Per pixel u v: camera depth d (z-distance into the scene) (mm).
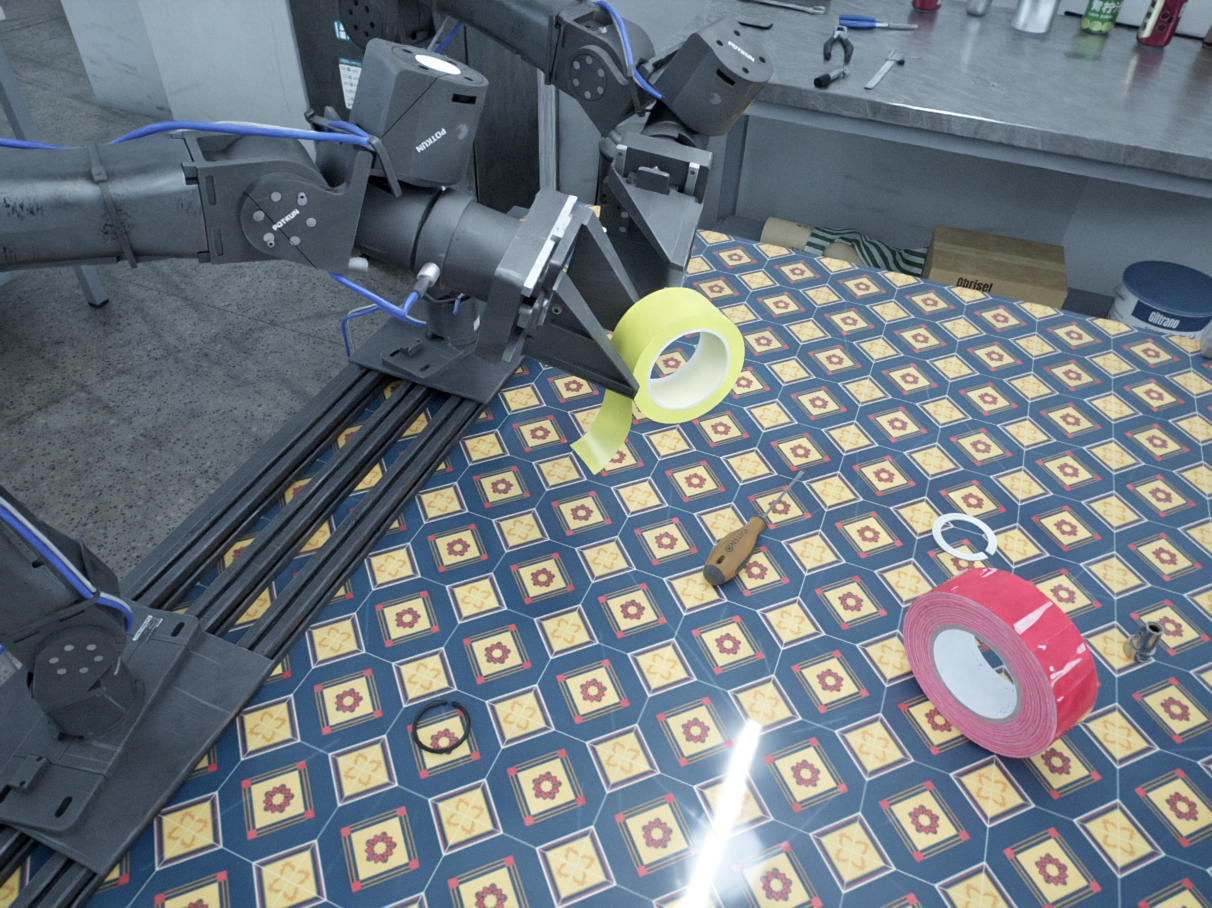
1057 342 1159
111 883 640
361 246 545
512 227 539
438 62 512
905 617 748
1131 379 1103
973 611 676
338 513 911
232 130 482
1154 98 1642
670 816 684
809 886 648
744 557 846
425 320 1105
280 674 770
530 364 1102
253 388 2218
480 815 682
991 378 1099
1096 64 1770
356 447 948
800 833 676
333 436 984
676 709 752
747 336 1155
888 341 1153
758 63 679
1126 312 1987
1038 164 1605
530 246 526
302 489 893
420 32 854
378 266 2653
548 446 992
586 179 2825
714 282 1250
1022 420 1041
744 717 748
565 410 1038
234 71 2847
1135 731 745
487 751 721
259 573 818
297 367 2284
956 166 2352
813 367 1109
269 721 737
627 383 567
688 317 563
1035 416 1047
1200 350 1152
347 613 819
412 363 1024
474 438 999
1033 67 1750
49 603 576
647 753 722
